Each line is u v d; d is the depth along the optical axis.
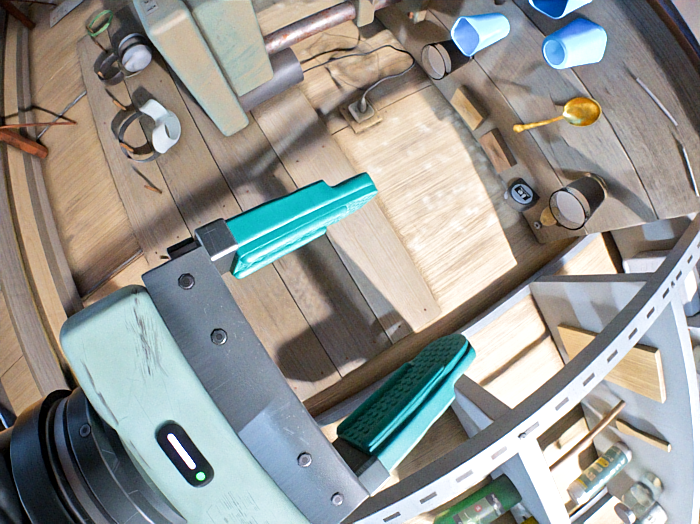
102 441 0.055
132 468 0.054
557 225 0.612
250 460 0.071
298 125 0.716
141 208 0.705
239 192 0.707
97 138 0.738
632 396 0.454
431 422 0.109
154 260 0.697
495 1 0.404
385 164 0.731
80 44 0.742
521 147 0.593
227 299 0.080
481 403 0.384
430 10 0.561
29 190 0.668
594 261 0.717
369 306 0.711
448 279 0.714
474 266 0.716
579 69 0.353
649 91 0.260
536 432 0.294
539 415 0.295
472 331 0.694
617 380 0.475
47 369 0.478
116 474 0.051
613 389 0.514
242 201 0.705
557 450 0.685
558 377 0.321
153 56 0.732
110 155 0.714
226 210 0.704
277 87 0.647
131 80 0.728
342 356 0.685
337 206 0.117
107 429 0.058
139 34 0.671
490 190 0.728
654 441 0.395
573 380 0.297
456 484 0.291
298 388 0.680
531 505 0.357
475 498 0.430
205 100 0.530
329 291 0.694
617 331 0.308
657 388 0.363
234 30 0.425
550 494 0.291
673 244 0.507
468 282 0.714
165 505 0.055
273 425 0.076
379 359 0.703
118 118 0.721
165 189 0.708
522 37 0.411
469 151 0.734
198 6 0.348
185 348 0.072
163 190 0.708
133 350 0.066
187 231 0.701
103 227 0.721
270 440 0.074
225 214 0.703
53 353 0.535
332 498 0.076
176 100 0.722
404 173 0.730
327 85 0.744
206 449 0.066
